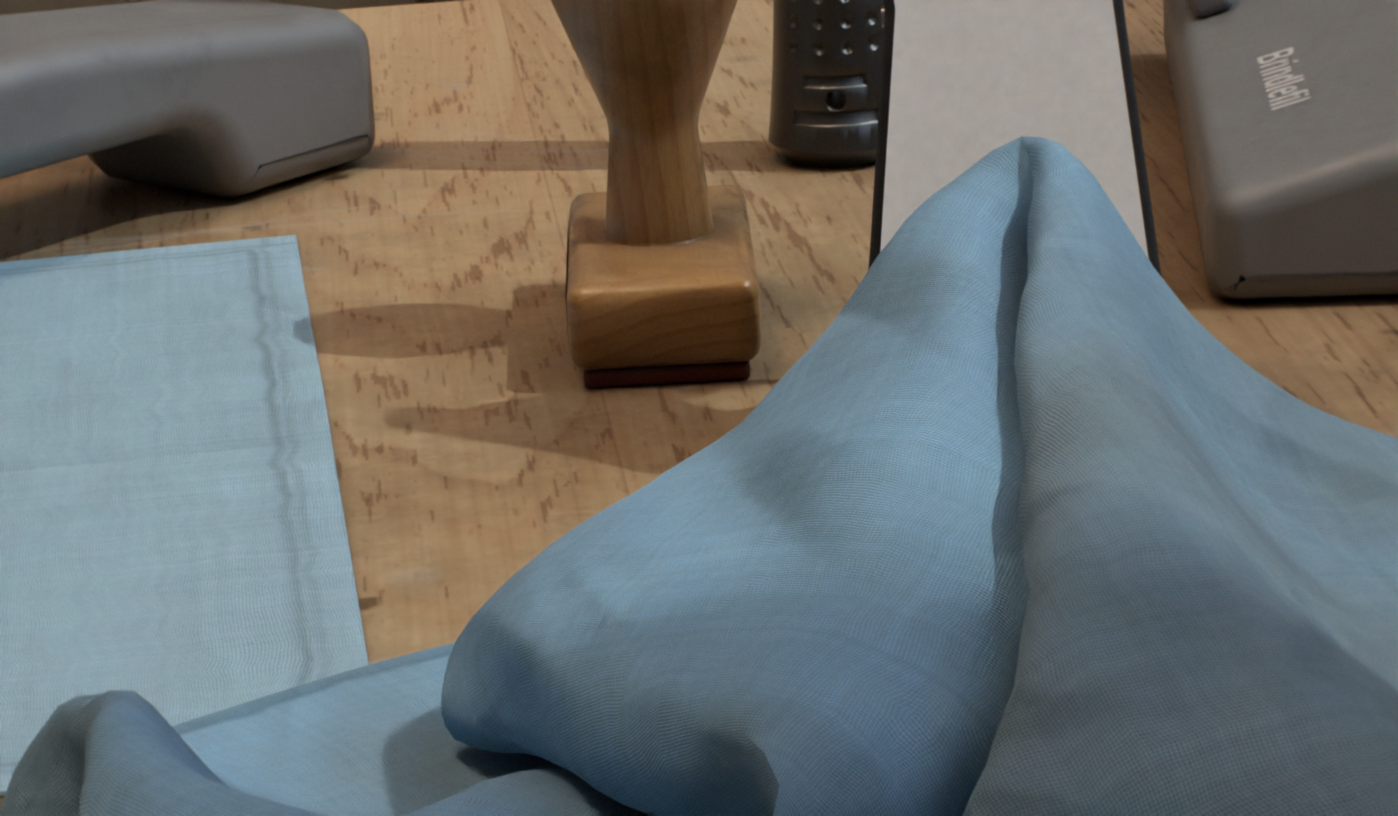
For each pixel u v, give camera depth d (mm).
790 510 405
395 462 547
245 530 519
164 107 675
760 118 743
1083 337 416
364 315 622
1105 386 404
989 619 384
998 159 460
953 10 512
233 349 604
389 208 690
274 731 445
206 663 471
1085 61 511
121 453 555
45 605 494
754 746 360
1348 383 558
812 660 374
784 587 390
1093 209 443
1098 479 386
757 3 851
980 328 427
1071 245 433
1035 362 413
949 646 379
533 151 726
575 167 712
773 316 609
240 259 658
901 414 411
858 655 375
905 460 404
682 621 391
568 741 395
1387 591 420
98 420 571
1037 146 457
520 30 837
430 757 437
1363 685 370
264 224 684
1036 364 412
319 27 705
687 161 589
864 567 390
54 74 654
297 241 671
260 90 693
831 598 385
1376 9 672
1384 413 544
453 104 769
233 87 688
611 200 593
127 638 481
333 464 545
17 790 413
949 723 372
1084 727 361
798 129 697
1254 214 593
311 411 570
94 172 729
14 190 719
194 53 680
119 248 673
